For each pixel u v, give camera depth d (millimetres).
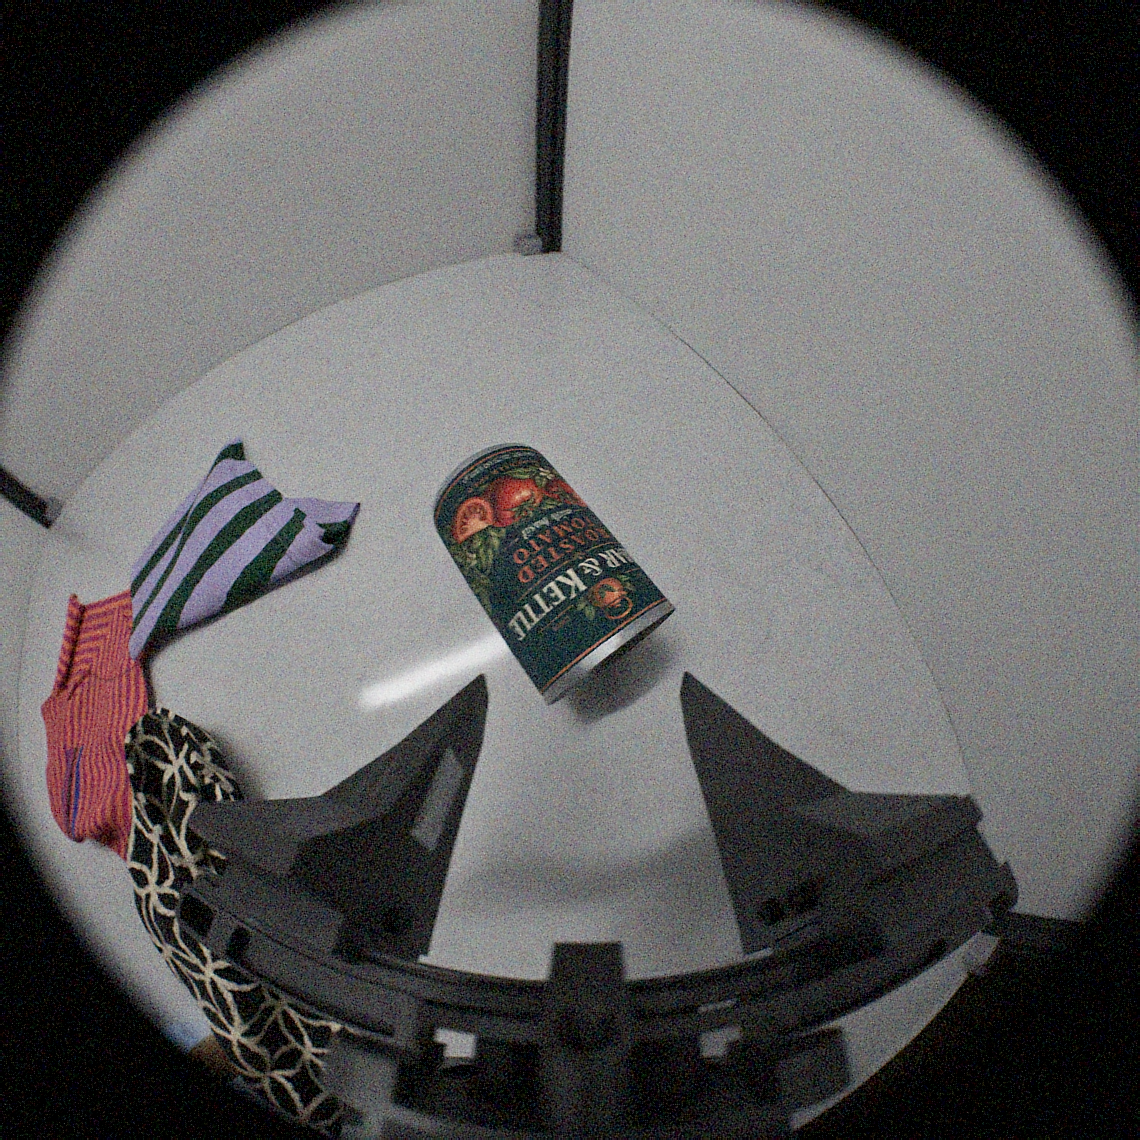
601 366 277
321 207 220
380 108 141
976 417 106
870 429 178
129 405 228
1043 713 90
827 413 205
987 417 100
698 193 183
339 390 260
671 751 163
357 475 221
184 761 122
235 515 182
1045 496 80
